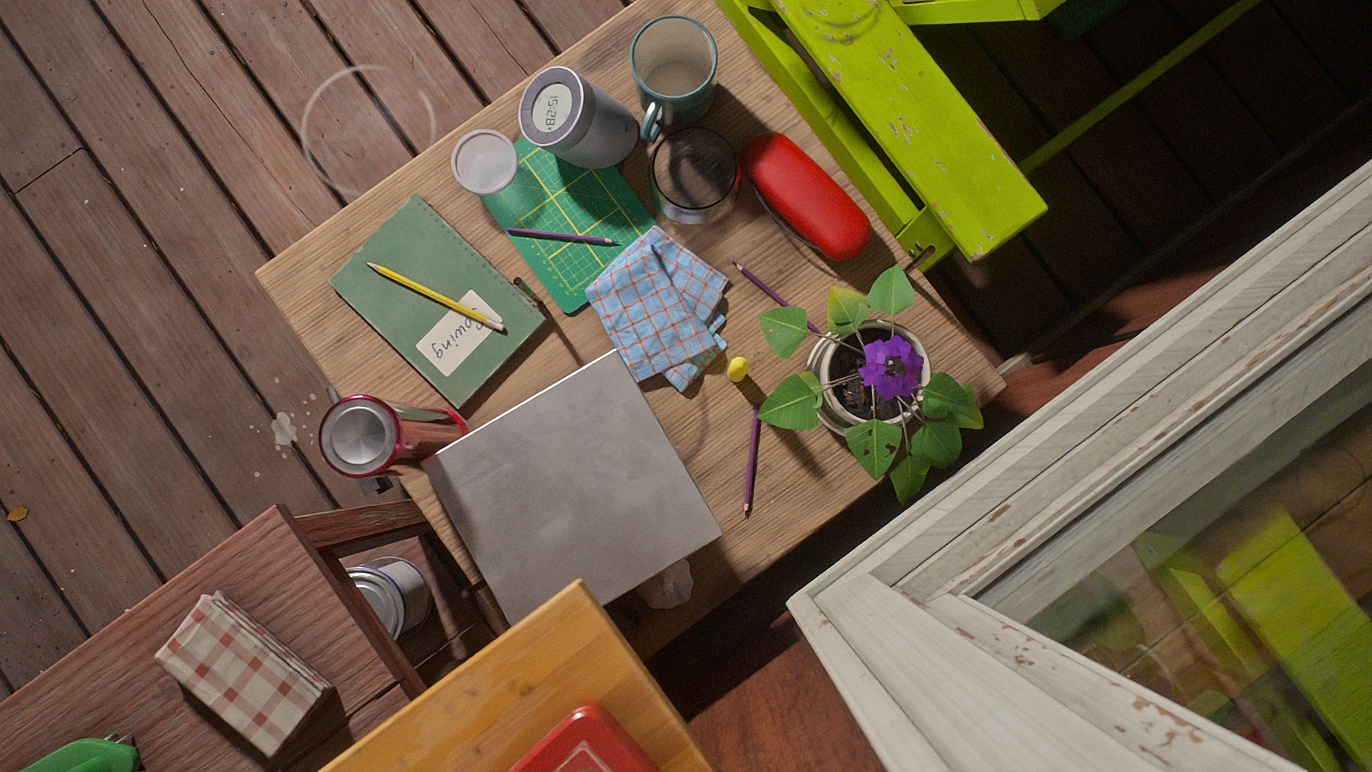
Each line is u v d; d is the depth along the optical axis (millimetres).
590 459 778
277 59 1567
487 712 483
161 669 759
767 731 660
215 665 736
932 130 1041
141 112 1559
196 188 1548
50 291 1534
